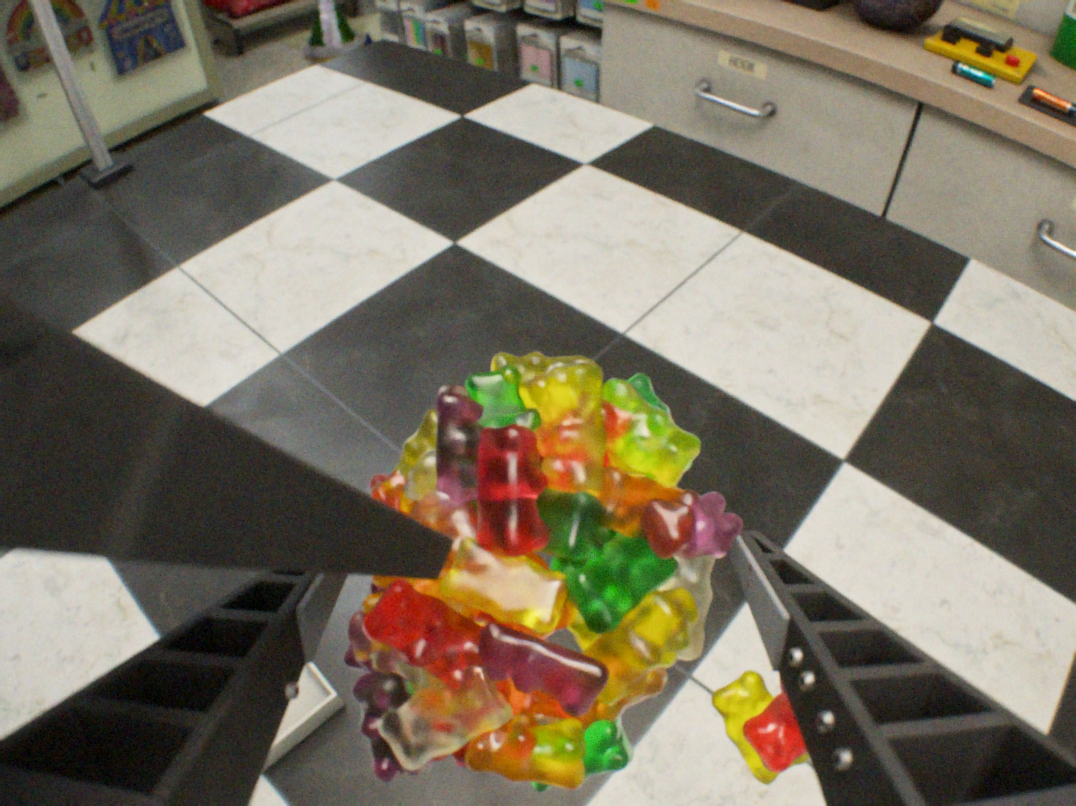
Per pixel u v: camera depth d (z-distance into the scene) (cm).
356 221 69.5
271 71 295.3
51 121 217.2
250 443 5.8
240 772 7.5
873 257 64.5
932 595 40.8
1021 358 55.0
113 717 7.0
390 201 71.9
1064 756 6.2
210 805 6.7
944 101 63.4
